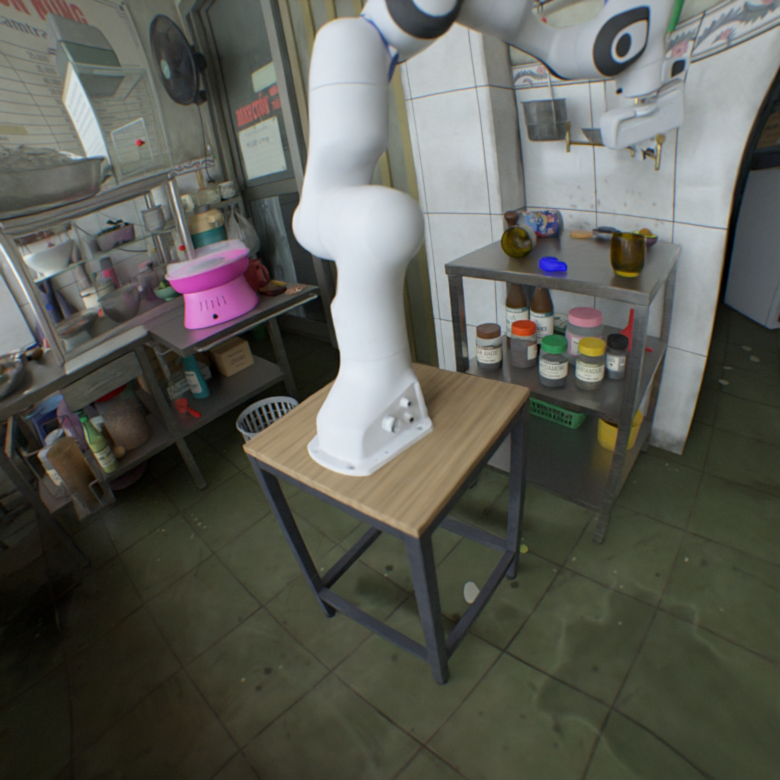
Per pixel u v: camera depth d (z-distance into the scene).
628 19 0.522
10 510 1.577
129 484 1.650
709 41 0.758
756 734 0.640
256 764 0.713
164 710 0.822
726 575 0.892
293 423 0.788
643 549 1.047
